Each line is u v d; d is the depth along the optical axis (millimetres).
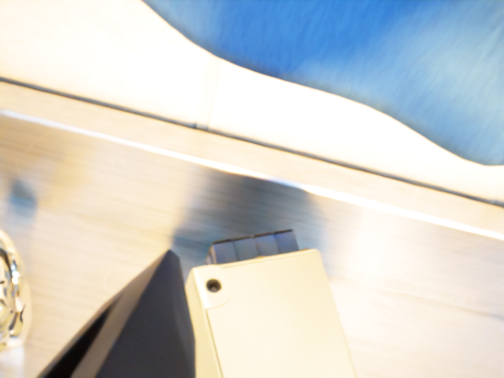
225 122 427
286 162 426
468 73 200
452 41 197
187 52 384
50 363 83
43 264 479
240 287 358
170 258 87
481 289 480
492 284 472
